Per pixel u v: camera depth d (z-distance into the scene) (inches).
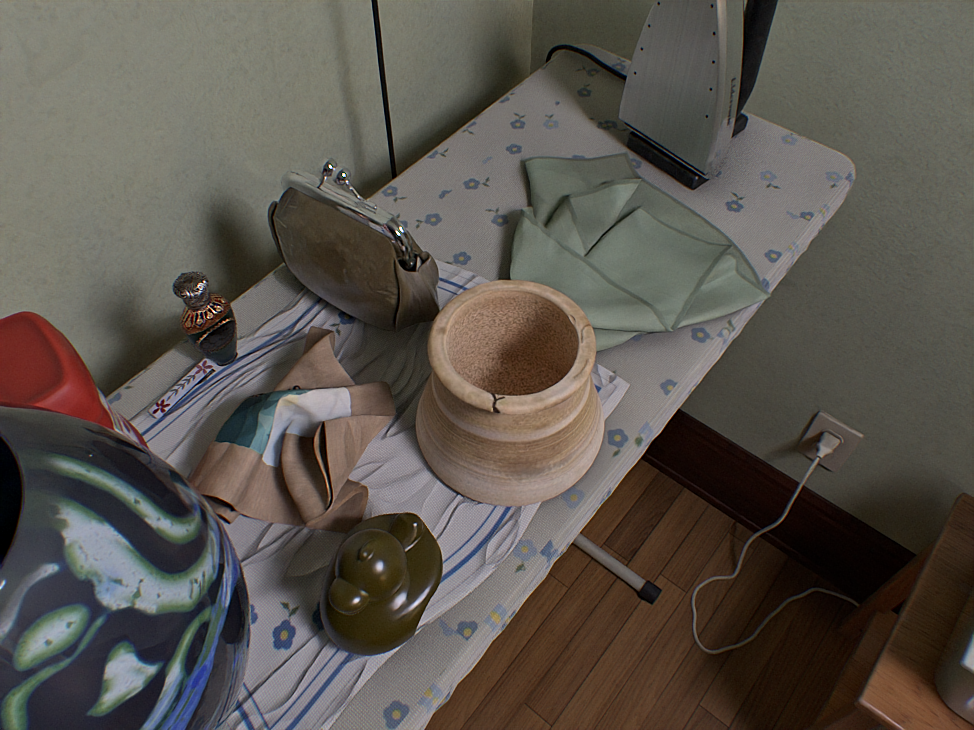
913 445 42.86
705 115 26.90
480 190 29.93
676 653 52.44
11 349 17.41
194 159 28.42
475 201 29.57
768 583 55.23
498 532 21.64
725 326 25.96
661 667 51.91
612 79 34.09
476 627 20.14
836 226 36.99
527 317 22.34
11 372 17.05
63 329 27.76
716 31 24.66
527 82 34.00
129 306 29.59
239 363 25.11
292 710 18.96
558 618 53.86
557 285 25.95
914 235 34.66
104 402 18.84
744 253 27.90
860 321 39.71
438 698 19.38
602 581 55.39
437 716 50.20
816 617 53.80
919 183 32.96
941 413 40.15
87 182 25.50
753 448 52.49
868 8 29.79
